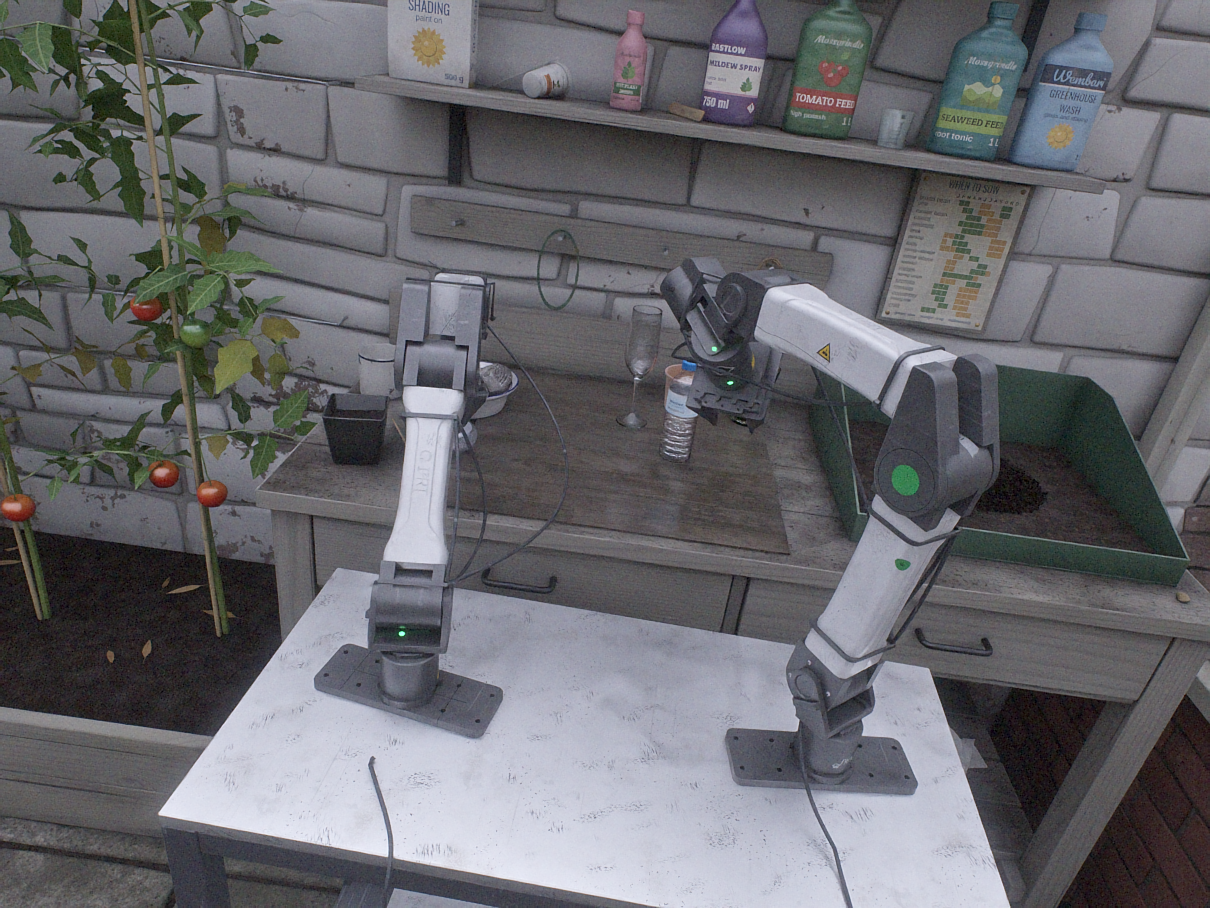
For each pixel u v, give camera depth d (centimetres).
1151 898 144.9
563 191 155.4
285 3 143.8
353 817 75.2
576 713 90.0
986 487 69.8
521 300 165.9
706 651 101.9
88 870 150.9
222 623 174.5
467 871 72.0
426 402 88.8
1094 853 162.1
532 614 104.0
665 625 105.4
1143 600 118.1
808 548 119.2
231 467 189.0
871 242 156.9
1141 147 145.4
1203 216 150.0
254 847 74.0
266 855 74.4
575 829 76.9
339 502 114.8
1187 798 140.2
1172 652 119.4
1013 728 198.9
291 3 143.7
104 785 151.9
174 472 153.8
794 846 78.3
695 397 96.4
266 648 173.8
